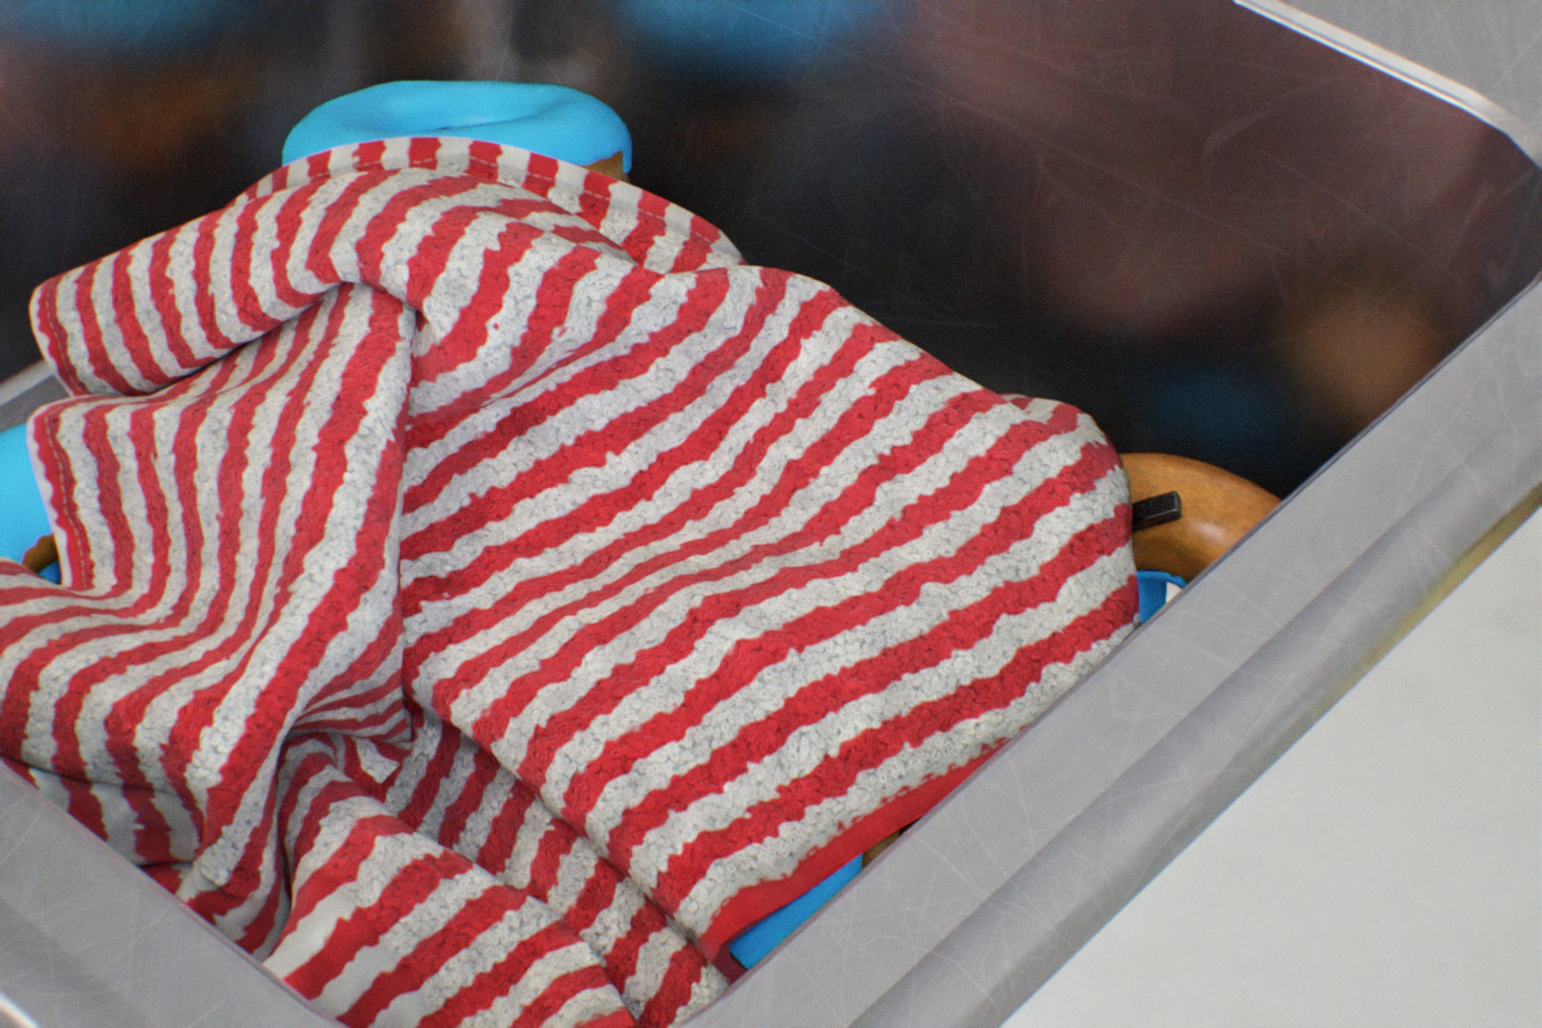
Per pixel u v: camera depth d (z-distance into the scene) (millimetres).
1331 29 751
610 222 840
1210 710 582
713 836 680
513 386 740
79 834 553
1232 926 548
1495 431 643
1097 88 806
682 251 839
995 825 560
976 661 709
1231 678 589
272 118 944
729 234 928
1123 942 544
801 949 538
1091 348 850
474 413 761
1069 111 816
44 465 758
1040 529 726
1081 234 833
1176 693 586
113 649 706
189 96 914
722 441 756
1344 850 561
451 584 739
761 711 693
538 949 708
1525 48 746
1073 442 741
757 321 747
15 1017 522
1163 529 783
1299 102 764
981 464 733
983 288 867
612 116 880
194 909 710
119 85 891
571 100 880
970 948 538
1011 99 827
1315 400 805
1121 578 726
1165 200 808
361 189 752
